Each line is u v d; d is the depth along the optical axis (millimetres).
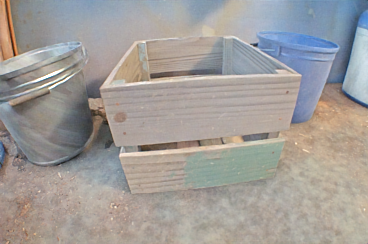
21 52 624
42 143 399
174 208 349
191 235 302
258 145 340
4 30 467
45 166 442
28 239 274
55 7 564
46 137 397
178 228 314
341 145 458
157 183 367
